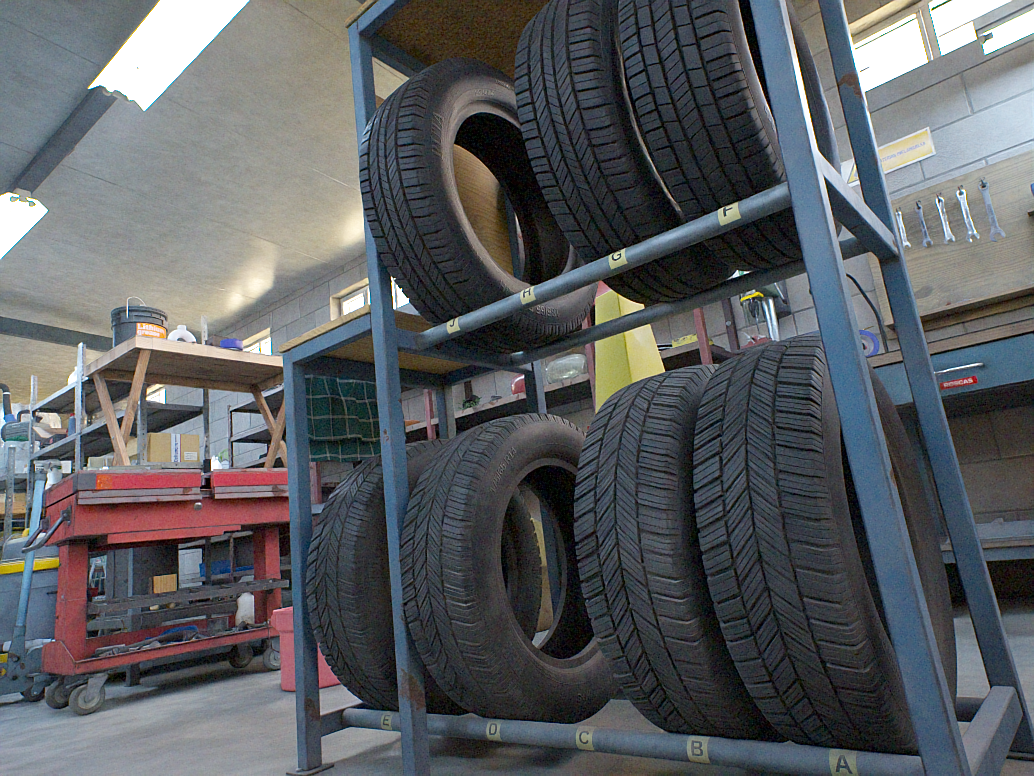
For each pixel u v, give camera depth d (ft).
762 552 2.644
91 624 10.947
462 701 3.955
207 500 9.429
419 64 5.357
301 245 17.579
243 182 14.881
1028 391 7.784
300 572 4.729
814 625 2.551
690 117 3.182
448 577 3.683
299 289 19.924
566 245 5.339
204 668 10.909
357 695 4.513
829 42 4.330
